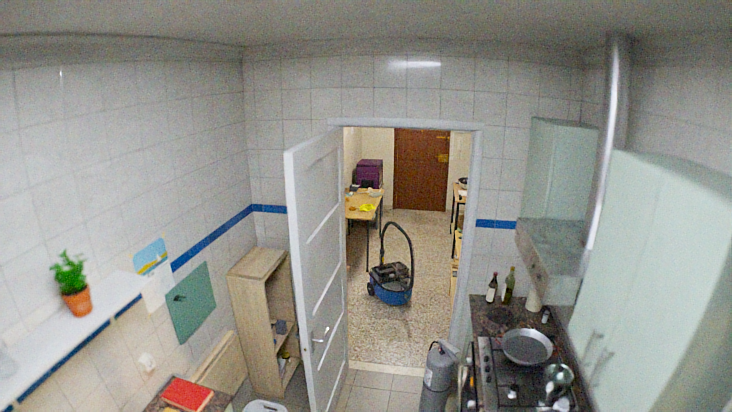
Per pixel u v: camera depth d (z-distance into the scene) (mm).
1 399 554
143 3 776
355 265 4663
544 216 1668
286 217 2519
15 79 749
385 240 5386
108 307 1038
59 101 947
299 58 2119
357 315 3634
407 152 6284
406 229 5772
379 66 2040
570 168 1558
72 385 992
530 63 1838
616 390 743
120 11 797
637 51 1123
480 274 2354
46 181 935
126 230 1354
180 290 1720
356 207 4552
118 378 1250
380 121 2140
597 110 1624
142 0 746
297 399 2543
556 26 1156
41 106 873
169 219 1650
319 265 1942
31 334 827
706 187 539
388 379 2761
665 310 607
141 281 1220
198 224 1904
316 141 1713
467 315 2484
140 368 1401
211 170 1999
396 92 2073
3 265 761
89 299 989
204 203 1952
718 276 443
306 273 1688
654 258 685
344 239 2439
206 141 1921
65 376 967
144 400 1397
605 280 942
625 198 859
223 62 1985
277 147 2353
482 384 1609
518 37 1572
